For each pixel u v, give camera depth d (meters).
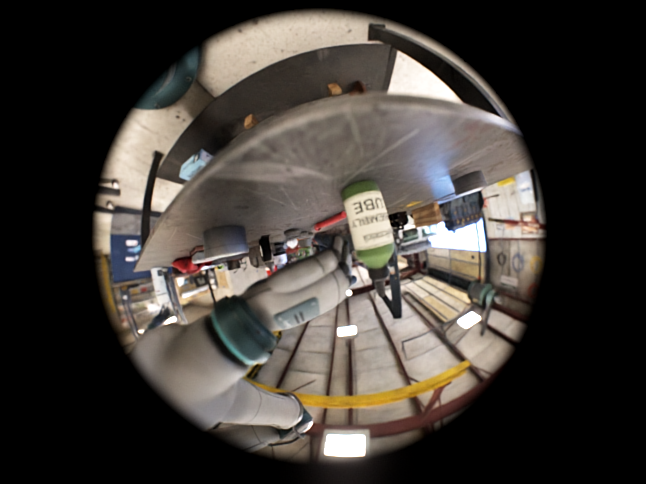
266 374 2.379
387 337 3.328
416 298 4.617
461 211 1.010
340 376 2.348
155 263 0.231
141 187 0.438
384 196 0.180
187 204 0.062
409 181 0.125
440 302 3.187
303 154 0.060
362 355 2.921
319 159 0.068
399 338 2.977
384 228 0.105
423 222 0.433
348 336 3.078
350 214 0.119
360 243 0.114
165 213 0.061
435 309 2.973
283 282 0.086
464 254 2.939
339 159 0.071
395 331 3.365
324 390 1.912
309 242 0.802
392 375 1.793
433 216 0.371
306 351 3.565
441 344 1.867
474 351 0.956
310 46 0.184
